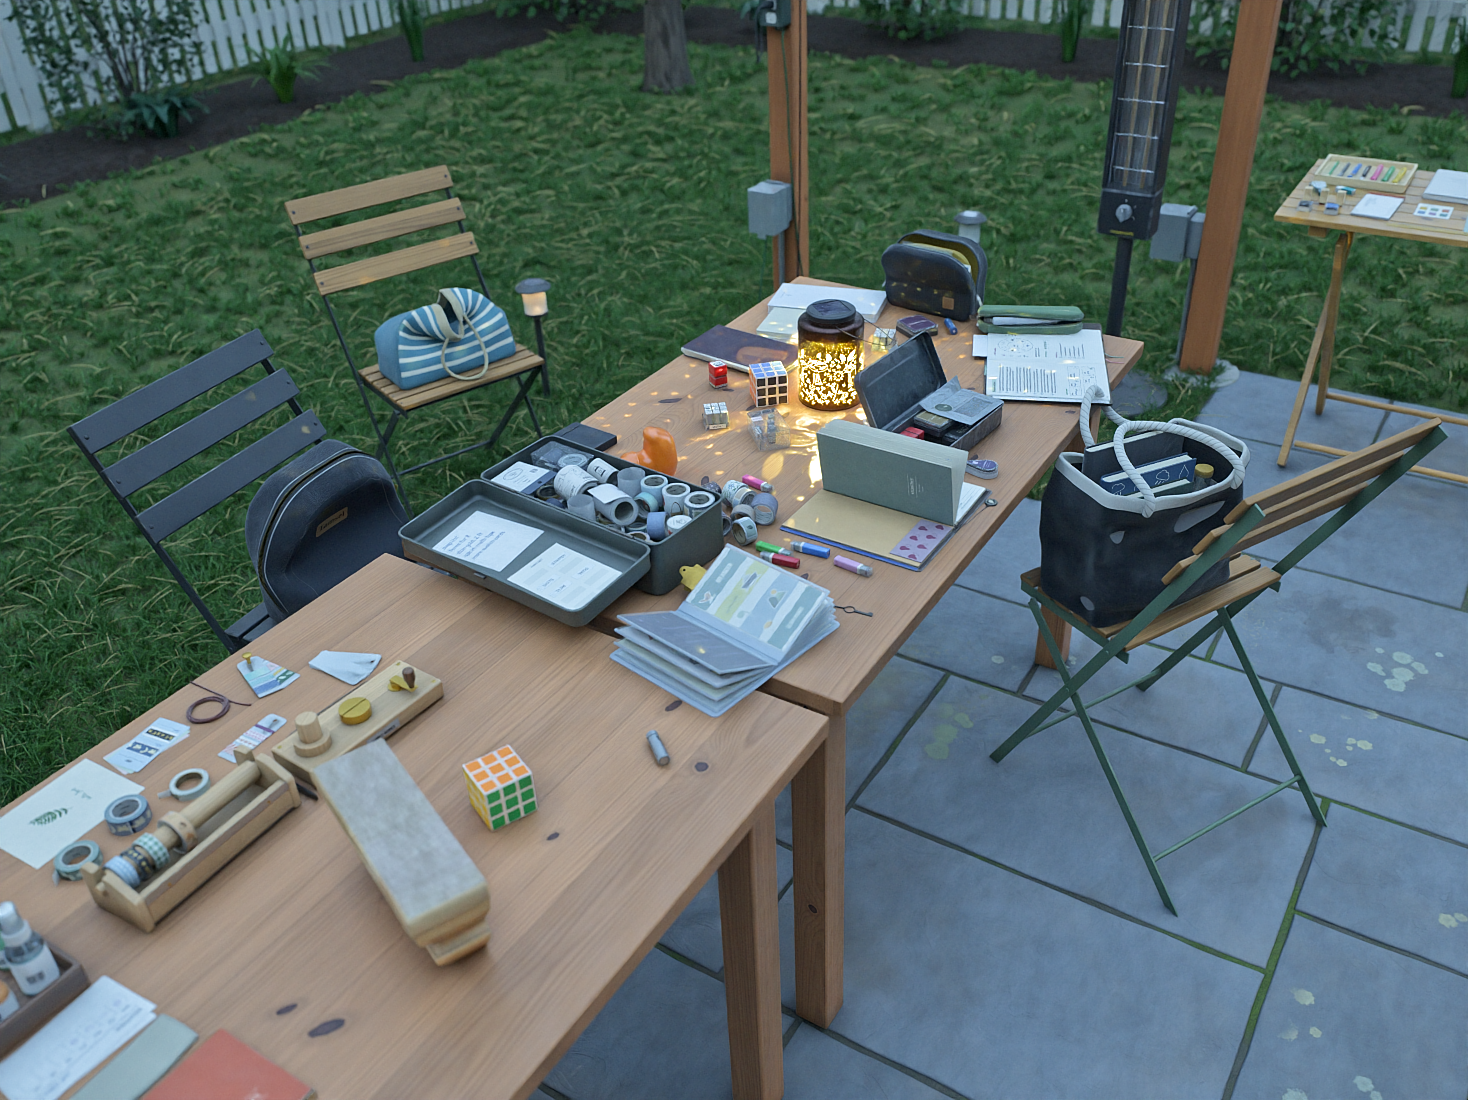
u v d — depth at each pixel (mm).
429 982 1232
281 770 1418
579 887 1325
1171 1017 2020
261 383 2353
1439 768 2460
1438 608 2886
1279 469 3426
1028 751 2544
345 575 2211
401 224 3147
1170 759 2509
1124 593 2095
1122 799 2214
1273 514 1872
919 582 1763
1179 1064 1950
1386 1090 1901
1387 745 2518
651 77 7104
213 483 2233
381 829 1230
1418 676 2690
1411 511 3228
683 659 1582
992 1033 2008
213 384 2277
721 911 1673
